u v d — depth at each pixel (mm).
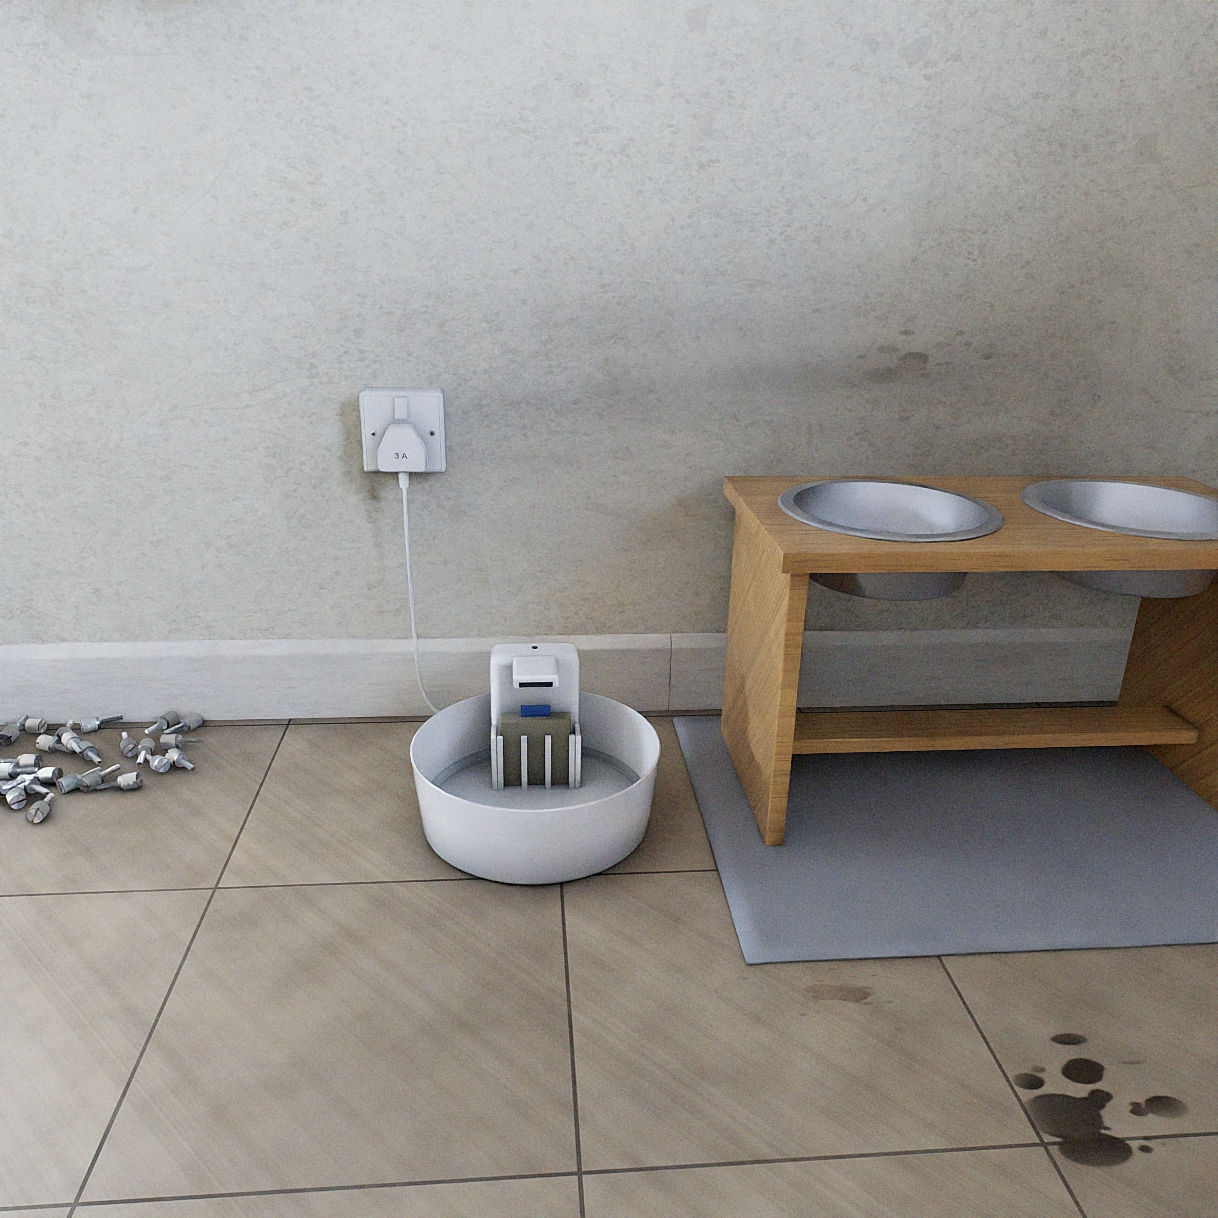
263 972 796
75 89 952
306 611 1159
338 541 1132
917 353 1113
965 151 1041
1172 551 871
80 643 1146
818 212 1050
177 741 1110
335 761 1100
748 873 924
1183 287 1112
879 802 1040
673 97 999
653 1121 674
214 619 1153
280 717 1188
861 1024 758
